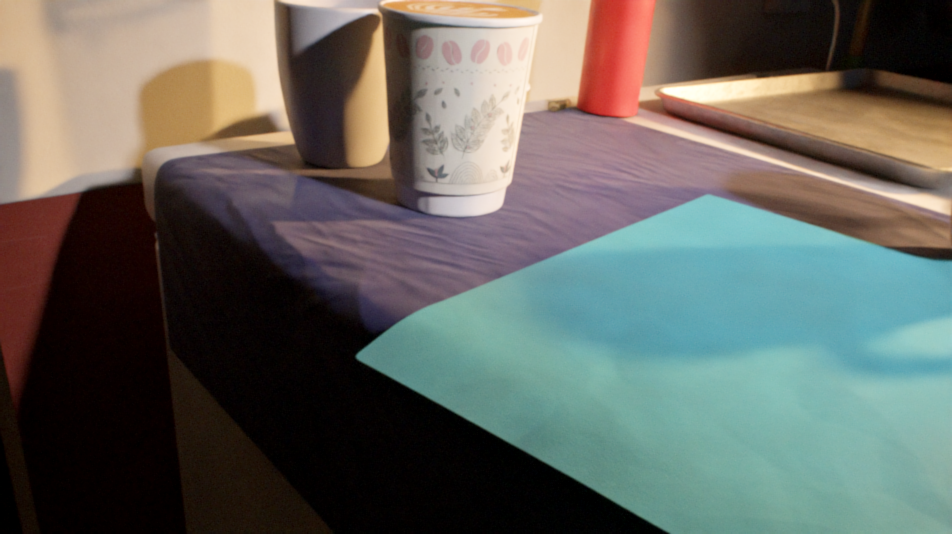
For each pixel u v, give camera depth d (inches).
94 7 22.43
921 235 18.62
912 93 36.07
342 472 15.10
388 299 13.77
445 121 16.48
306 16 18.30
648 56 39.19
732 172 22.45
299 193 18.45
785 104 32.03
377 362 12.33
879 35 54.66
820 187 21.68
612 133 25.71
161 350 27.57
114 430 27.48
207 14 24.56
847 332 13.69
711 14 41.32
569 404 11.08
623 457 10.08
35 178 23.02
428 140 16.75
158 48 23.97
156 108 24.57
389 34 16.41
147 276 26.27
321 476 15.91
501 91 16.49
